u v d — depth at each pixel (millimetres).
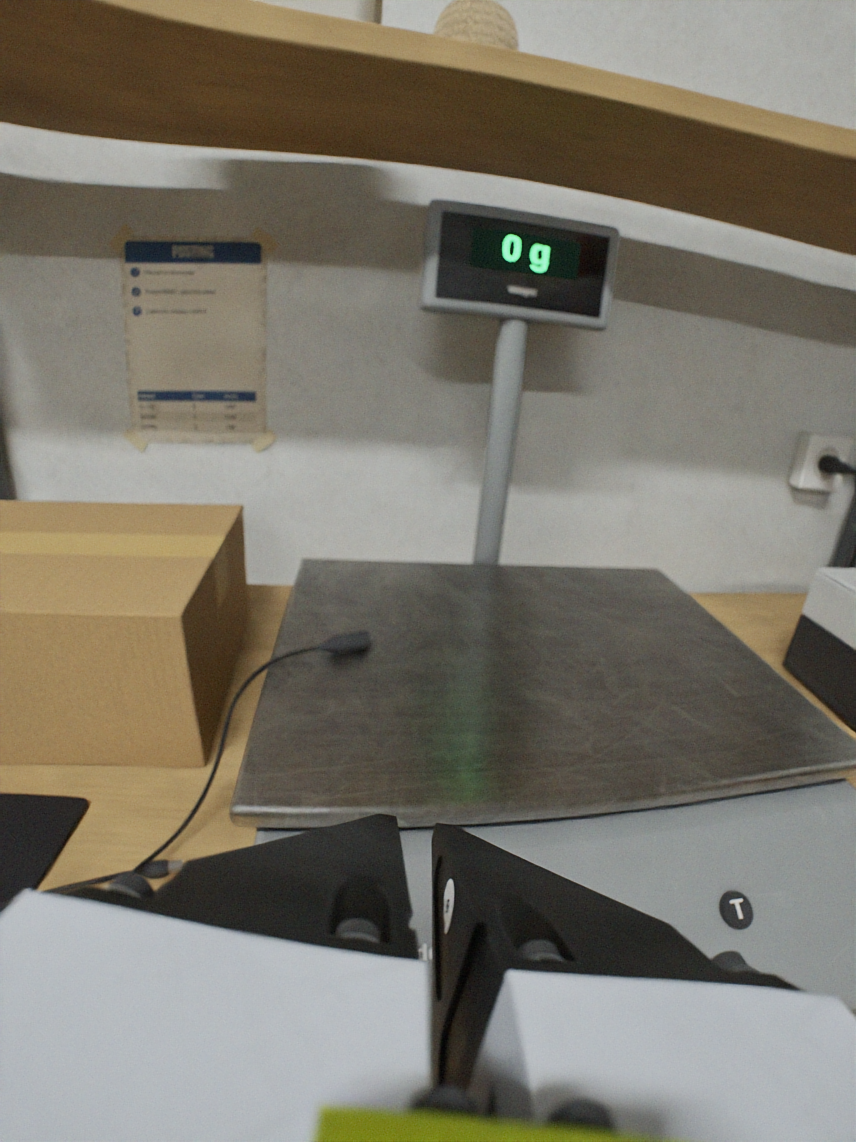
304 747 269
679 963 58
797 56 538
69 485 610
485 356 627
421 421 646
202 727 369
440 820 240
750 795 279
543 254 443
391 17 479
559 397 657
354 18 316
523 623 422
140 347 565
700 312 638
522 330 472
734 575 795
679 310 634
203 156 503
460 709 313
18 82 364
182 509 516
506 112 360
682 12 509
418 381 628
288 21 286
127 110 389
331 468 652
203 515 504
